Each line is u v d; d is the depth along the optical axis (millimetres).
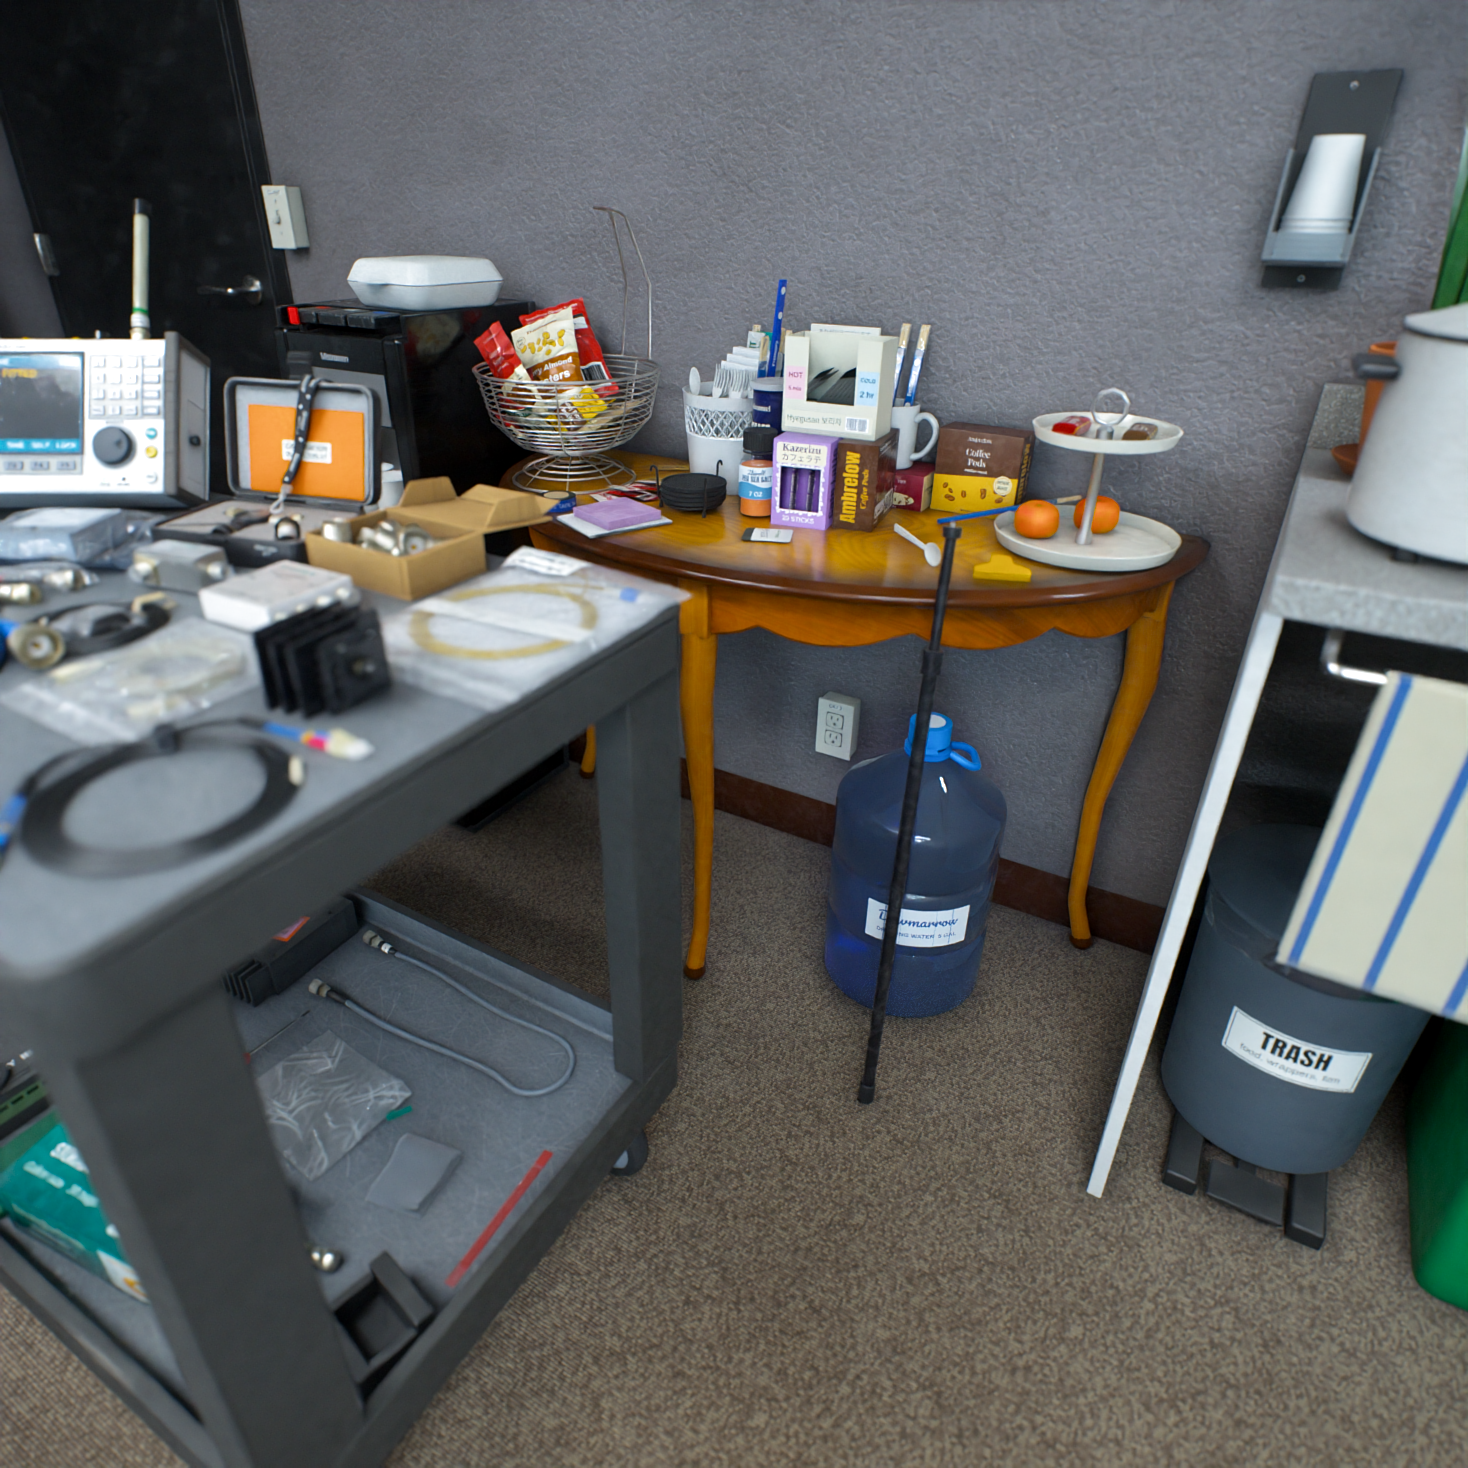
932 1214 1284
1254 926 1182
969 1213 1285
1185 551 1339
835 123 1434
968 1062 1511
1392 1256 1237
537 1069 1261
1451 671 1320
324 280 2094
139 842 589
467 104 1737
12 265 2532
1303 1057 1209
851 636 1284
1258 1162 1313
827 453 1366
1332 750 1439
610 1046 1296
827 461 1371
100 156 2296
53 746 691
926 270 1453
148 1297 664
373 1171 1127
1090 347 1382
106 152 2279
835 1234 1258
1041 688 1633
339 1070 1257
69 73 2233
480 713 739
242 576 922
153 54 2073
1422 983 900
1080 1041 1550
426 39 1726
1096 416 1282
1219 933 1263
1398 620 813
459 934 1421
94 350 1132
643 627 895
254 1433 725
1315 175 1116
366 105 1850
